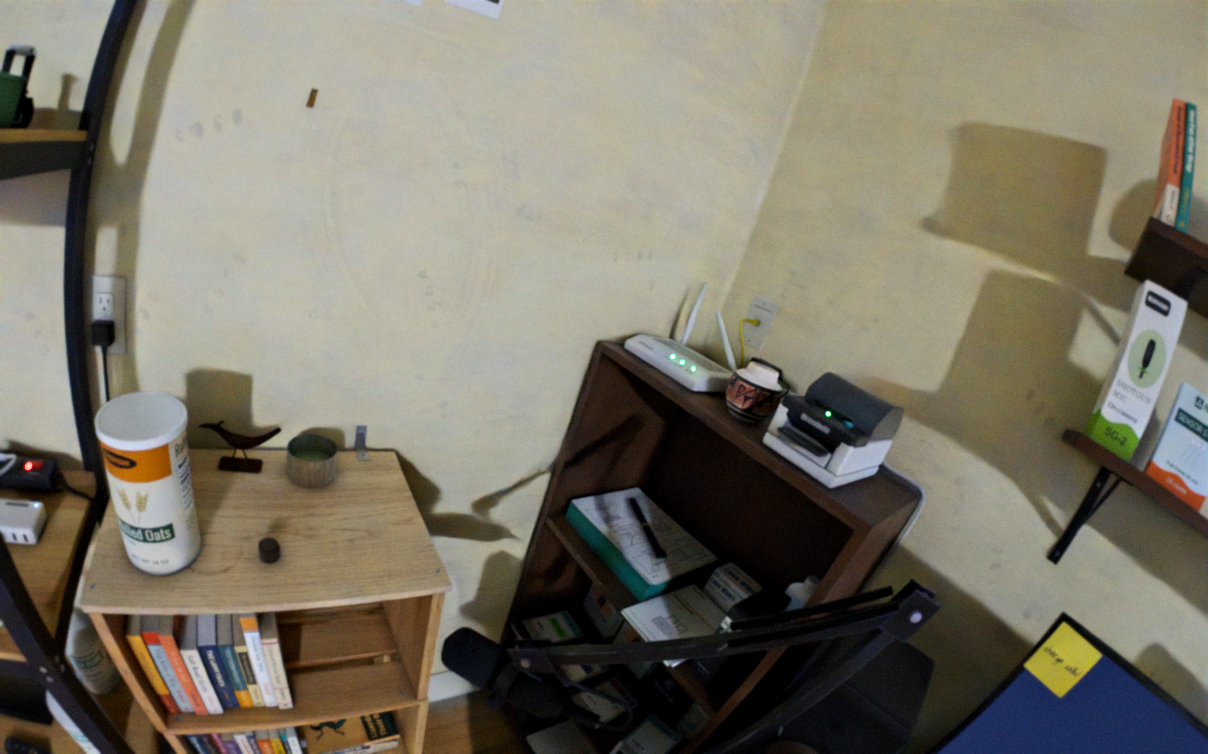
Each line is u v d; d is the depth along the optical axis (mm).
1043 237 539
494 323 788
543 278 802
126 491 297
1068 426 512
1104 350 463
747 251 1041
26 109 180
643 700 1025
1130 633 361
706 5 692
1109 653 269
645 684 1077
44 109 223
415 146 577
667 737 905
